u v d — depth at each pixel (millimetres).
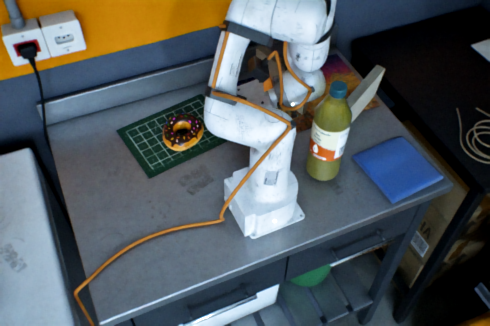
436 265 1501
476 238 1742
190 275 1018
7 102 1188
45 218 1085
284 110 1309
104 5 1112
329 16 962
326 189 1159
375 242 1289
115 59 1226
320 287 1695
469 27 1553
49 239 1053
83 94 1238
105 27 1152
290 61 1143
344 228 1099
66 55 1163
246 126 908
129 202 1125
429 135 1298
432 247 1621
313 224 1100
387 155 1209
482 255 2028
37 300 968
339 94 985
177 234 1077
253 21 894
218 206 1123
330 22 980
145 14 1170
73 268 1233
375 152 1214
